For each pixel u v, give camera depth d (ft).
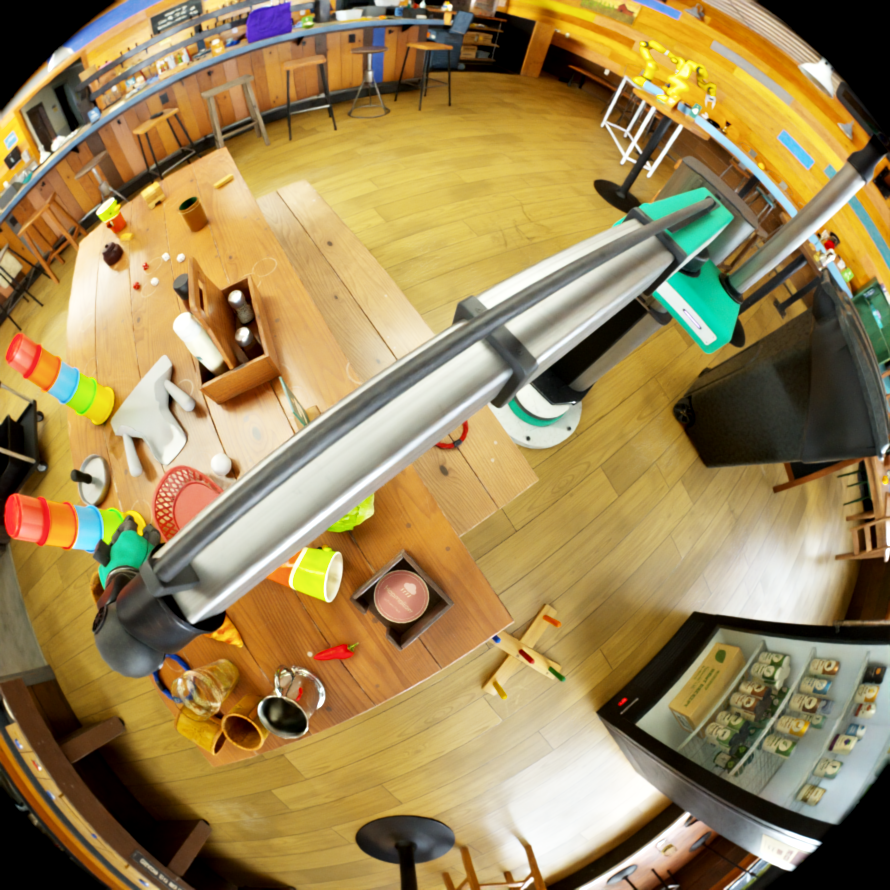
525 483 3.188
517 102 8.417
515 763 3.658
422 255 5.516
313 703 1.500
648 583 4.559
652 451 5.108
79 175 2.754
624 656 4.235
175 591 0.531
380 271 3.598
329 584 1.831
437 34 6.962
